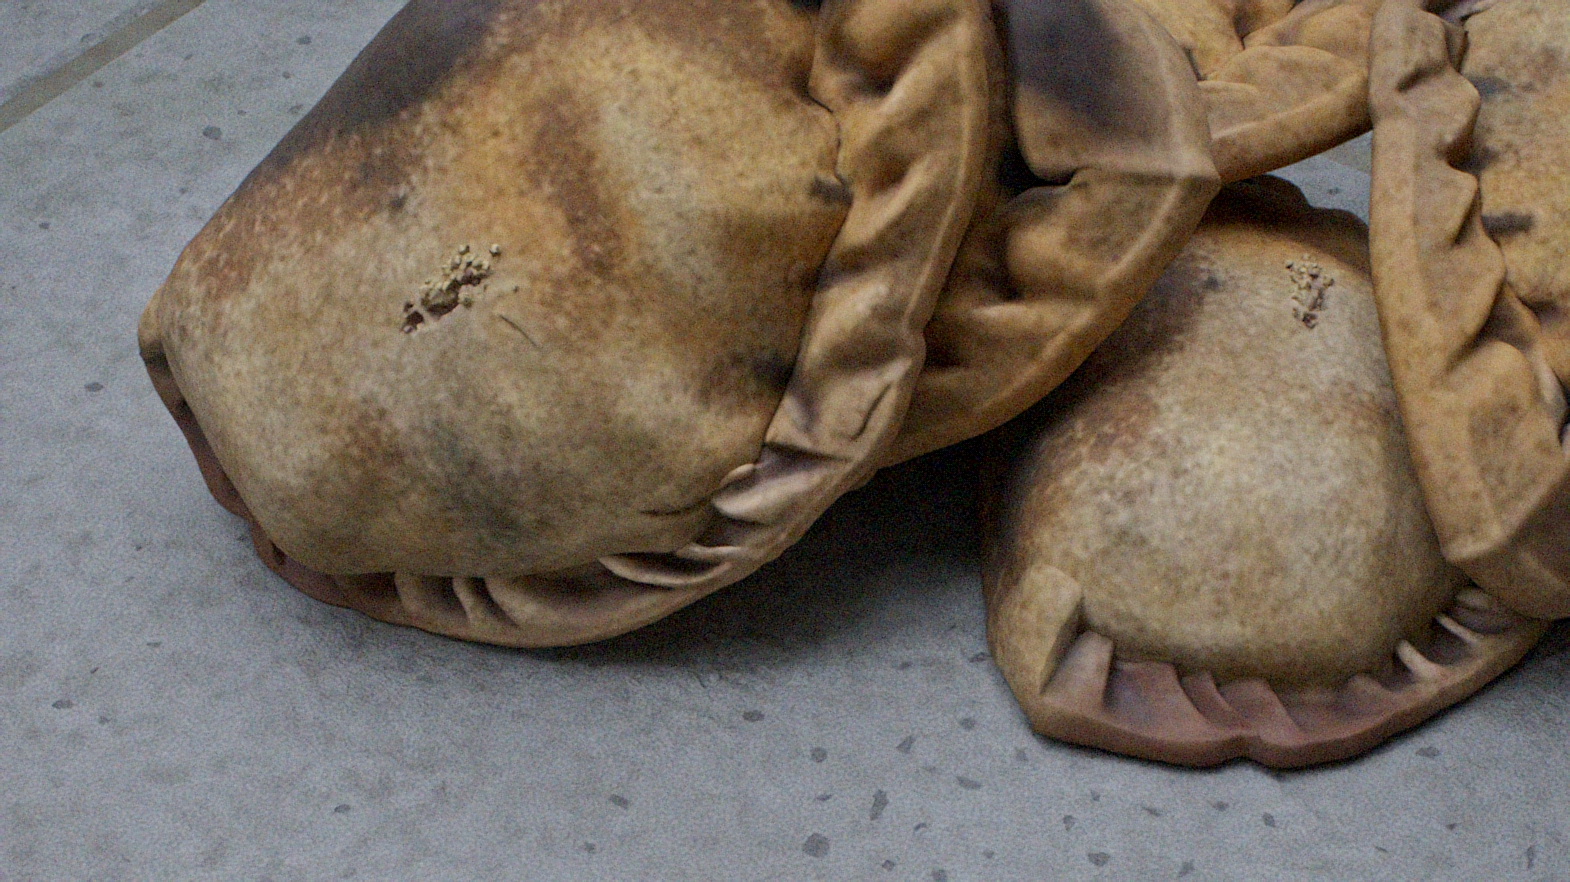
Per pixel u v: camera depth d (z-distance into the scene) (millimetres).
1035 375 532
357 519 527
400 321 506
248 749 536
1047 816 526
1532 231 528
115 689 546
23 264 633
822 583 565
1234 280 550
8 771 533
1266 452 525
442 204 502
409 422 511
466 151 500
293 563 563
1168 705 531
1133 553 525
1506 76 544
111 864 518
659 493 517
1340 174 657
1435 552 536
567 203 498
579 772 532
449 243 501
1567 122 536
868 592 564
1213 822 525
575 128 495
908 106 501
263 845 521
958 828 524
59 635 556
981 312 529
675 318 506
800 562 569
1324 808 527
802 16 502
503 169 498
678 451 513
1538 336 529
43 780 531
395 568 539
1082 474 531
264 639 555
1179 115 518
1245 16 569
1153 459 527
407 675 549
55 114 672
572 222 498
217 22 697
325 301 513
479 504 518
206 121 669
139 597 563
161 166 657
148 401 602
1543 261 528
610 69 494
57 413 600
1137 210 519
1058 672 531
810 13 503
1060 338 527
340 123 512
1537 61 543
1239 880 516
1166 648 529
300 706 543
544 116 496
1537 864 518
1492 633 546
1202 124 522
